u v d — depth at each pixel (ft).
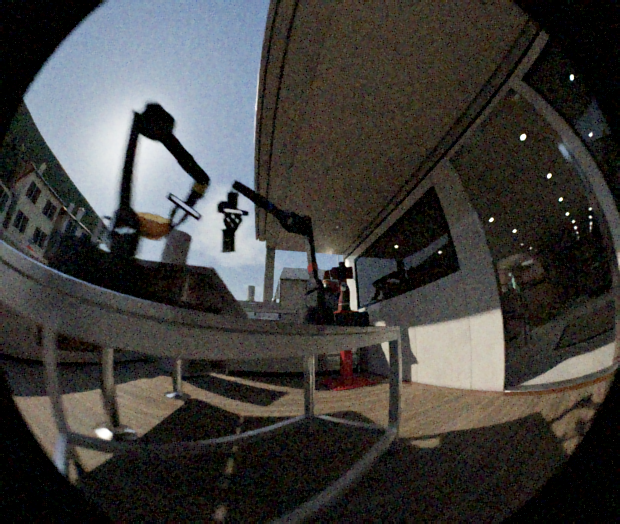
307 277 18.948
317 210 8.494
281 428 2.194
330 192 7.388
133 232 0.940
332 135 4.999
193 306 3.525
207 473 1.171
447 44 1.876
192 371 5.783
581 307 3.864
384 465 1.466
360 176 6.534
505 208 6.355
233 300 2.847
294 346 0.972
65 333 0.245
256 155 5.868
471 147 4.053
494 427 1.294
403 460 1.472
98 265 0.538
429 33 1.790
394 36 2.138
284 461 1.739
